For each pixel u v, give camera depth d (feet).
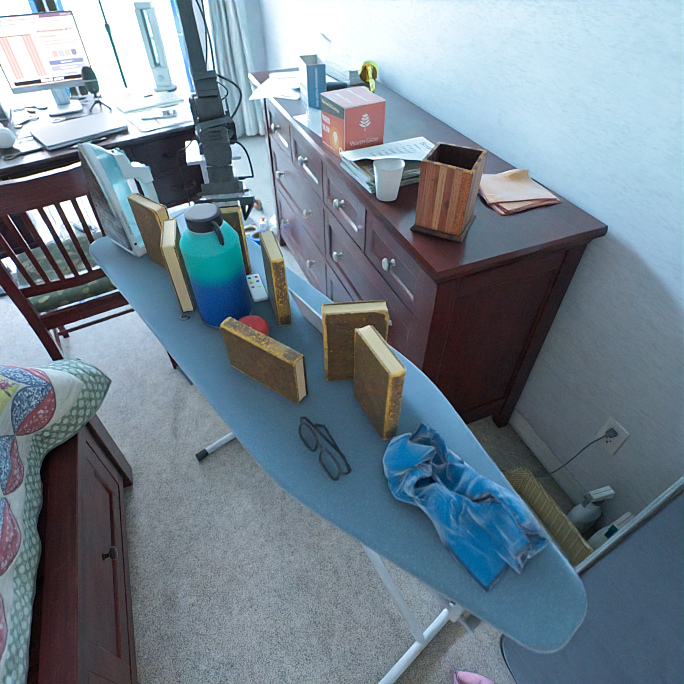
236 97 11.547
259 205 9.432
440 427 2.662
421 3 5.067
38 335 5.224
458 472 2.341
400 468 2.295
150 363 6.446
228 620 4.164
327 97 4.289
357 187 4.043
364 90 4.425
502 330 4.242
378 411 2.510
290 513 4.877
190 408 5.879
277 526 4.778
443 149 3.373
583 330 4.184
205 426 5.679
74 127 6.119
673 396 3.521
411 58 5.538
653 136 3.121
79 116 6.536
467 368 4.454
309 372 2.973
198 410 5.856
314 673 3.878
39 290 4.884
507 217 3.655
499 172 4.238
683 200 3.053
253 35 11.029
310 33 8.282
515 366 4.802
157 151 6.394
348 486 2.402
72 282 4.971
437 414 2.728
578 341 4.279
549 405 4.925
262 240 3.042
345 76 6.180
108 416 5.797
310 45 8.440
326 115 4.425
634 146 3.264
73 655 2.780
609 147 3.445
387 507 2.319
